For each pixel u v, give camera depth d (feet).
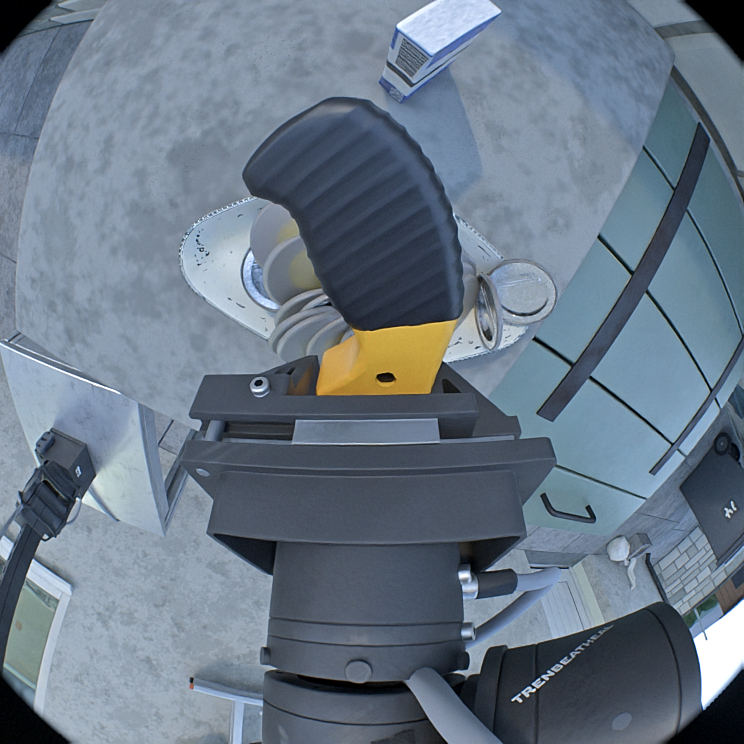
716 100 0.429
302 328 0.686
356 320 0.351
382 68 0.598
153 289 0.843
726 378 1.193
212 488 0.317
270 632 0.221
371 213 0.270
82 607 2.062
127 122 0.589
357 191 0.257
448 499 0.258
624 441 1.328
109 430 1.390
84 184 0.652
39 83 1.607
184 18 0.443
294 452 0.283
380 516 0.252
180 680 2.075
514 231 0.814
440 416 0.309
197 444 0.289
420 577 0.231
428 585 0.229
